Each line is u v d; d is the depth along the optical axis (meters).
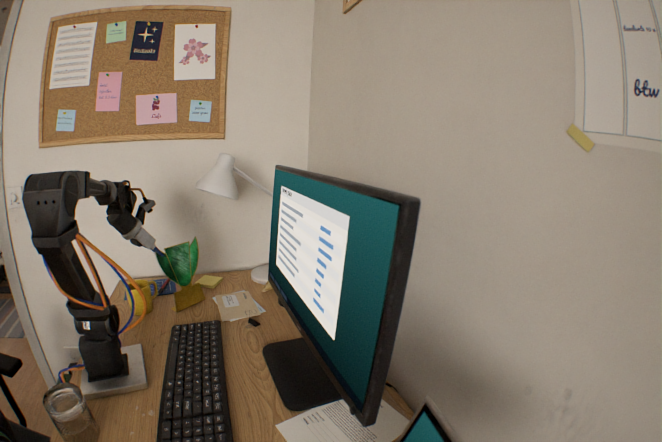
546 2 0.287
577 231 0.306
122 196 0.639
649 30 0.167
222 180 0.848
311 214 0.542
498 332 0.423
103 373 0.505
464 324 0.492
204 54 0.958
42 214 0.341
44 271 0.896
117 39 0.819
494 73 0.397
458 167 0.492
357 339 0.394
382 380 0.362
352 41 0.802
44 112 0.771
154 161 0.996
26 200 0.328
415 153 0.597
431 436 0.262
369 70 0.733
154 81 0.917
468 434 0.466
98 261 0.987
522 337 0.381
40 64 0.717
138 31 0.842
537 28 0.313
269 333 0.778
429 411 0.280
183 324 0.742
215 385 0.541
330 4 0.923
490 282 0.440
